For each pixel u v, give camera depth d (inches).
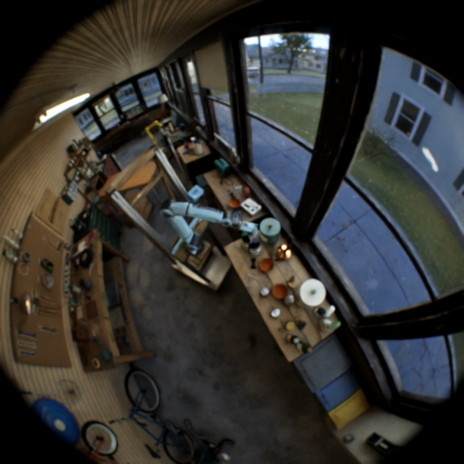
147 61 65.02
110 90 125.57
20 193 28.65
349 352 45.96
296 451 29.78
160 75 146.59
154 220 112.50
